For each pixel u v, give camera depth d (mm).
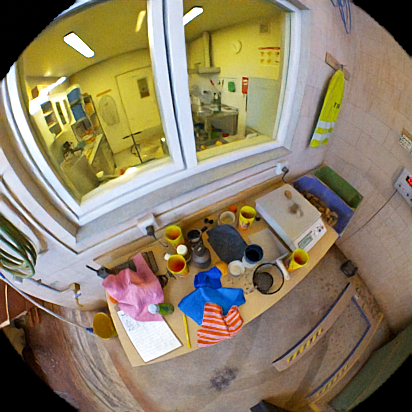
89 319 964
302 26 237
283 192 828
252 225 792
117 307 495
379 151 684
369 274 1030
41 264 368
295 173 1124
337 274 1281
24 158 175
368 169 868
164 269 644
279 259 599
